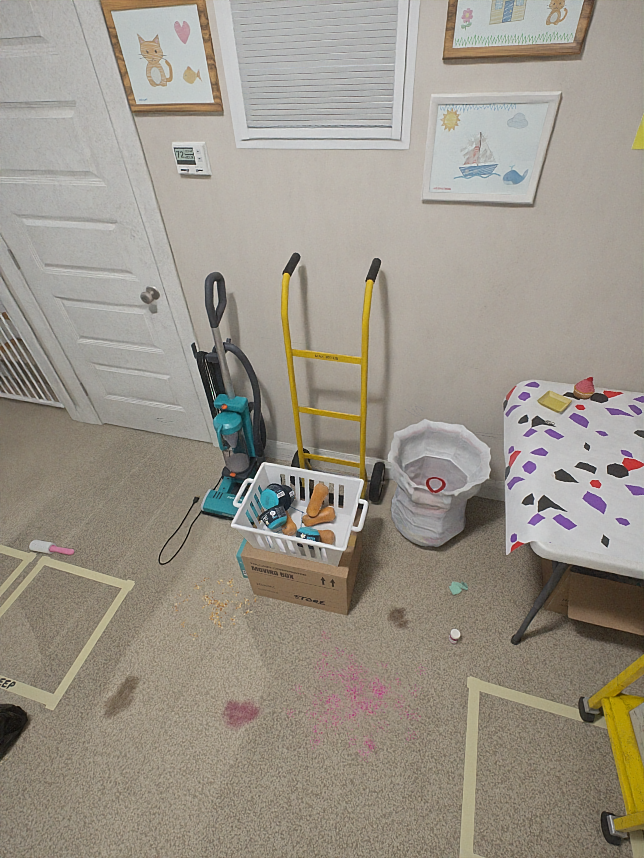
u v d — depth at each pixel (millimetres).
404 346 1725
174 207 1606
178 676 1620
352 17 1110
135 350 2175
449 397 1828
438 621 1723
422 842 1263
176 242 1701
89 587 1900
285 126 1335
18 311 2203
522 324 1531
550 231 1315
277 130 1330
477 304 1528
